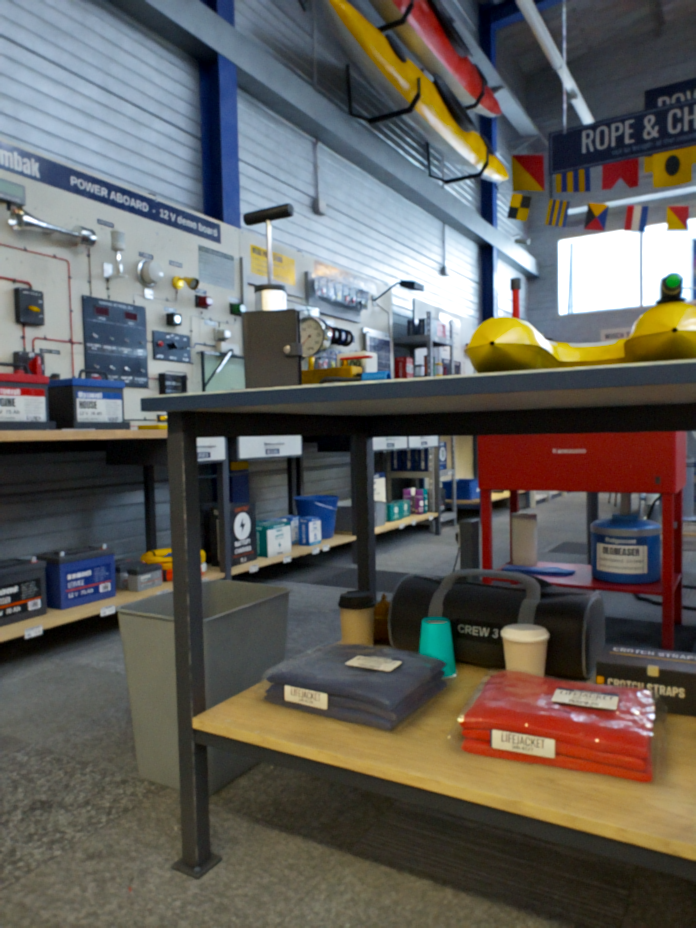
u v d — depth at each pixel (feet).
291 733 3.958
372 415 6.089
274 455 11.605
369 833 4.645
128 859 4.418
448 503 20.370
